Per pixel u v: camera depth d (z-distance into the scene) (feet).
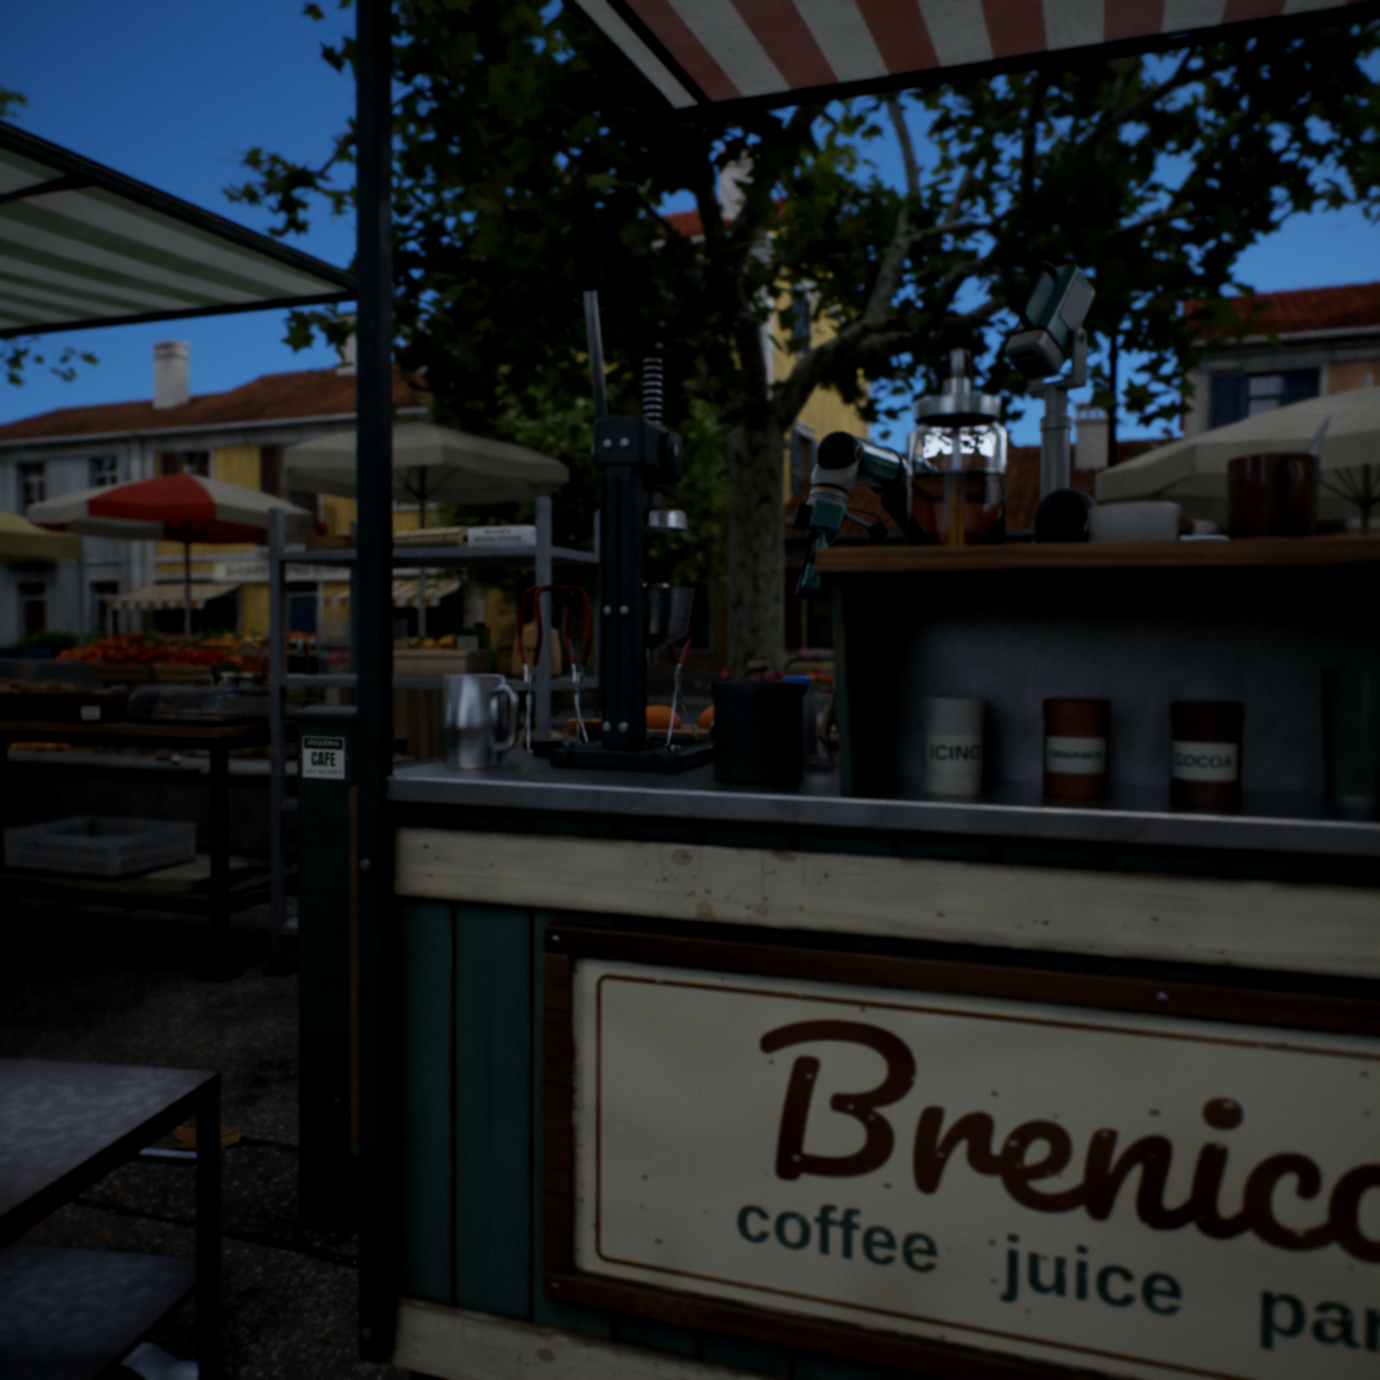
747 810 3.889
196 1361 5.720
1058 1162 3.642
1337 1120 3.386
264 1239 6.887
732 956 3.939
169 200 10.812
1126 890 3.566
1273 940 3.437
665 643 4.954
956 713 3.849
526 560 11.999
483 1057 4.347
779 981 3.920
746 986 3.958
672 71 7.248
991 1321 3.720
